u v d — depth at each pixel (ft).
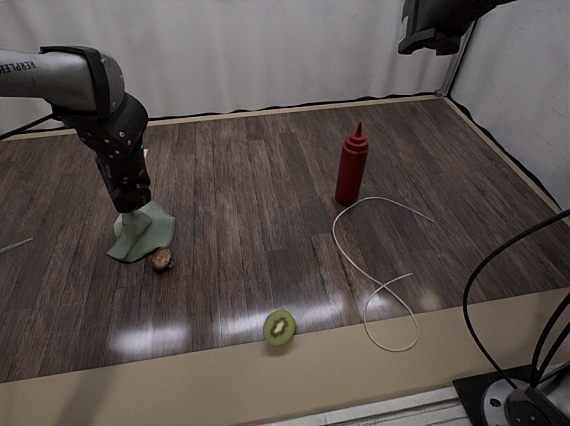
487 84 3.128
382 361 1.771
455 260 2.205
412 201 2.582
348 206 2.549
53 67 1.021
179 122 3.370
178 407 1.628
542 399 1.080
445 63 3.518
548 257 2.215
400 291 2.052
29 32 2.688
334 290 2.060
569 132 2.437
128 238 2.172
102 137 1.300
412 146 3.066
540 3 2.496
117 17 2.728
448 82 3.593
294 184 2.723
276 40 3.068
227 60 3.125
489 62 3.123
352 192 2.445
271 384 1.698
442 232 2.369
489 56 3.117
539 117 2.651
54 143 3.139
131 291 2.064
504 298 2.015
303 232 2.378
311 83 3.460
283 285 2.087
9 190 2.698
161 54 2.980
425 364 1.758
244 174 2.812
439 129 3.253
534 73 2.636
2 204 2.589
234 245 2.303
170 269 2.172
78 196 2.644
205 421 1.587
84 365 1.763
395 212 2.504
